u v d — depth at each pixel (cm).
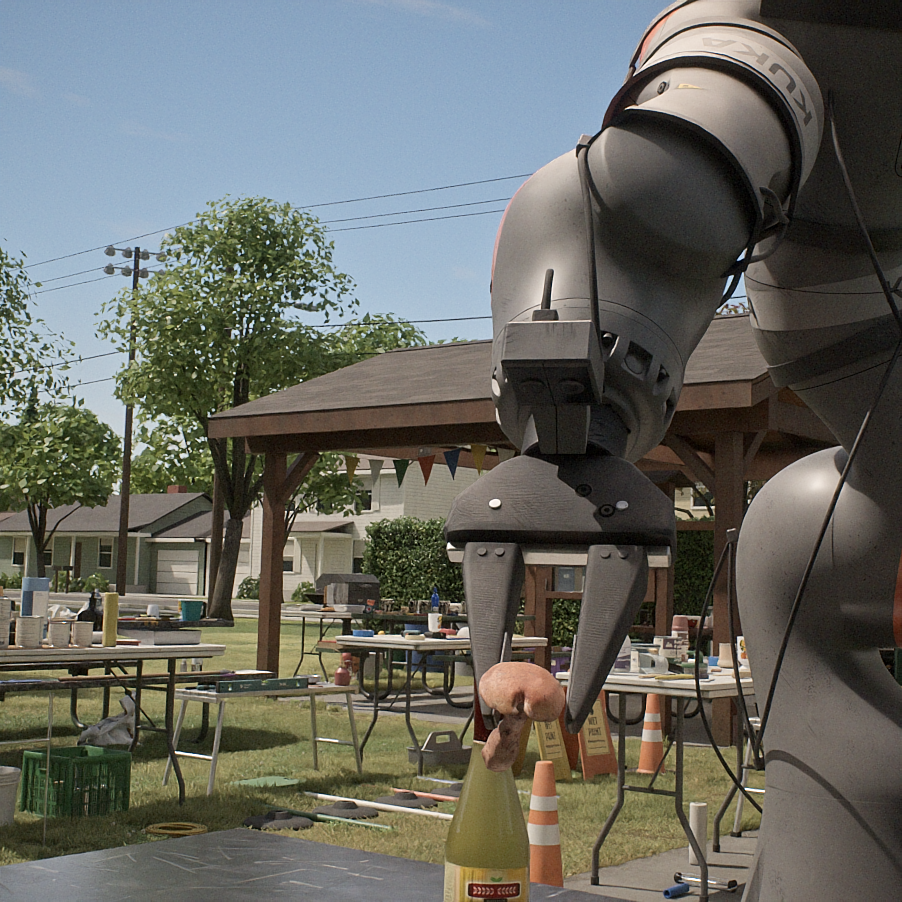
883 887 108.6
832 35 102.8
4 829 556.8
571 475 69.7
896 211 107.3
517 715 61.8
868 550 111.6
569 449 69.6
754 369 925.6
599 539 67.5
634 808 662.8
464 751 804.4
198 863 162.0
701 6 106.1
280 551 1213.2
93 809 606.4
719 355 1003.3
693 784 762.0
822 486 115.6
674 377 74.0
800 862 112.2
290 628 2837.1
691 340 77.3
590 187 74.9
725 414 950.4
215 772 666.5
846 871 109.7
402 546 1689.4
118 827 571.0
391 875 158.5
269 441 1219.0
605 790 701.8
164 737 893.9
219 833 181.1
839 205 106.7
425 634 788.3
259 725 974.6
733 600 937.1
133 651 600.9
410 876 158.2
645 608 1476.8
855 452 106.0
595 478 69.3
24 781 608.9
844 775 111.4
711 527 1379.8
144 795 648.5
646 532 66.6
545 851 468.9
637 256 74.4
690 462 966.6
